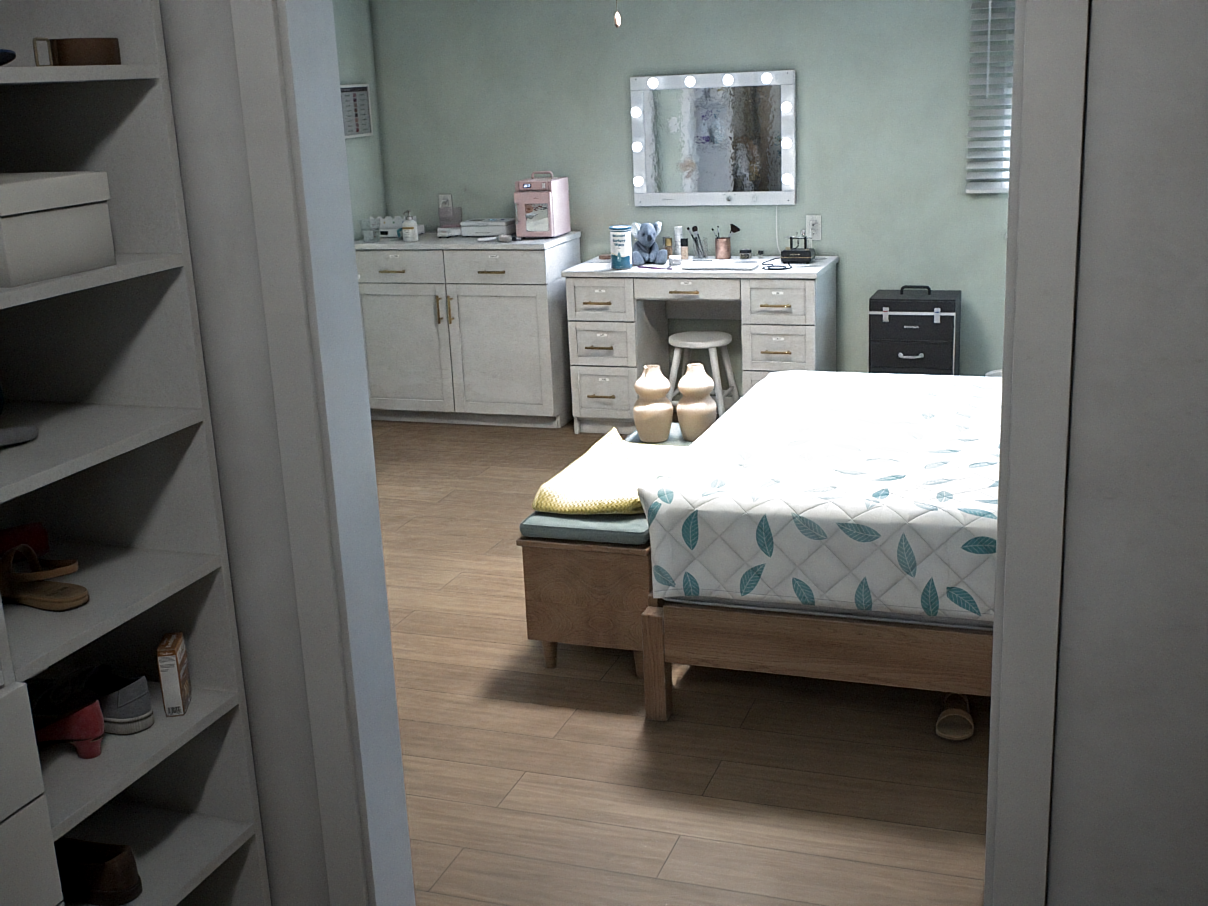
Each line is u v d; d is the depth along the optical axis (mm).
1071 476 1599
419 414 6939
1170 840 1676
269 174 1837
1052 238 1525
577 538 3824
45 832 1683
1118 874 1711
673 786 3325
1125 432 1566
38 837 1672
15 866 1638
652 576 3531
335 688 2032
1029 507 1614
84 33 1863
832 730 3565
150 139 1873
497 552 5005
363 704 2063
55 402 2044
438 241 6662
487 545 5084
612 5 6467
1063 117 1488
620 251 6275
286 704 2086
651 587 3809
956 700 3655
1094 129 1492
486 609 4478
